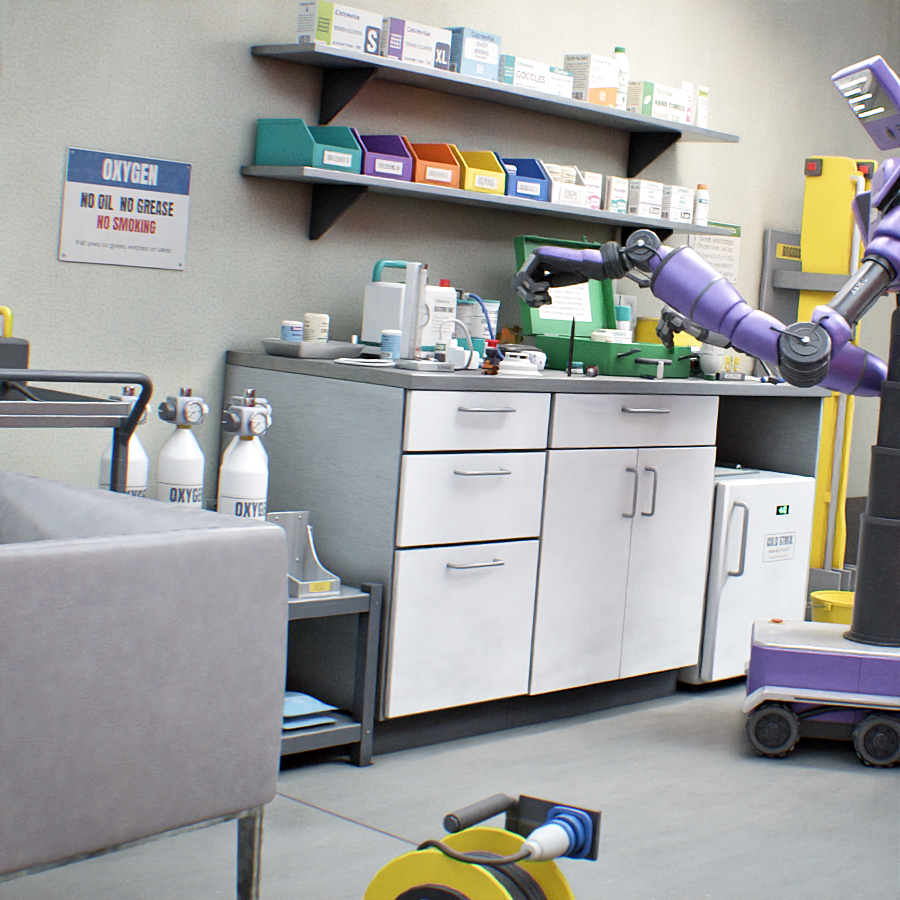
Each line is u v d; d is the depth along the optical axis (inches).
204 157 165.05
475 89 184.00
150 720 92.21
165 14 159.76
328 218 174.73
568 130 207.42
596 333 191.85
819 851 139.71
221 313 168.41
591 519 175.54
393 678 154.82
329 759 154.76
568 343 187.29
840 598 223.52
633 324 220.62
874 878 133.57
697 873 131.72
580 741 169.85
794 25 244.08
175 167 162.18
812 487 207.36
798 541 205.92
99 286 156.73
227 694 97.32
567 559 173.04
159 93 160.12
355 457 157.51
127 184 157.98
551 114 203.20
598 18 209.99
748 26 235.16
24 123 148.80
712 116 230.30
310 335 168.14
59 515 106.87
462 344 181.15
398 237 186.71
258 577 99.26
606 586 178.41
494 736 168.82
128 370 160.12
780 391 200.79
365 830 135.07
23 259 150.00
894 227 158.67
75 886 115.35
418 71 173.56
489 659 164.96
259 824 101.92
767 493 199.67
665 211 212.75
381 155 171.07
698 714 185.73
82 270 155.09
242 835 102.48
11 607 83.69
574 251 160.79
